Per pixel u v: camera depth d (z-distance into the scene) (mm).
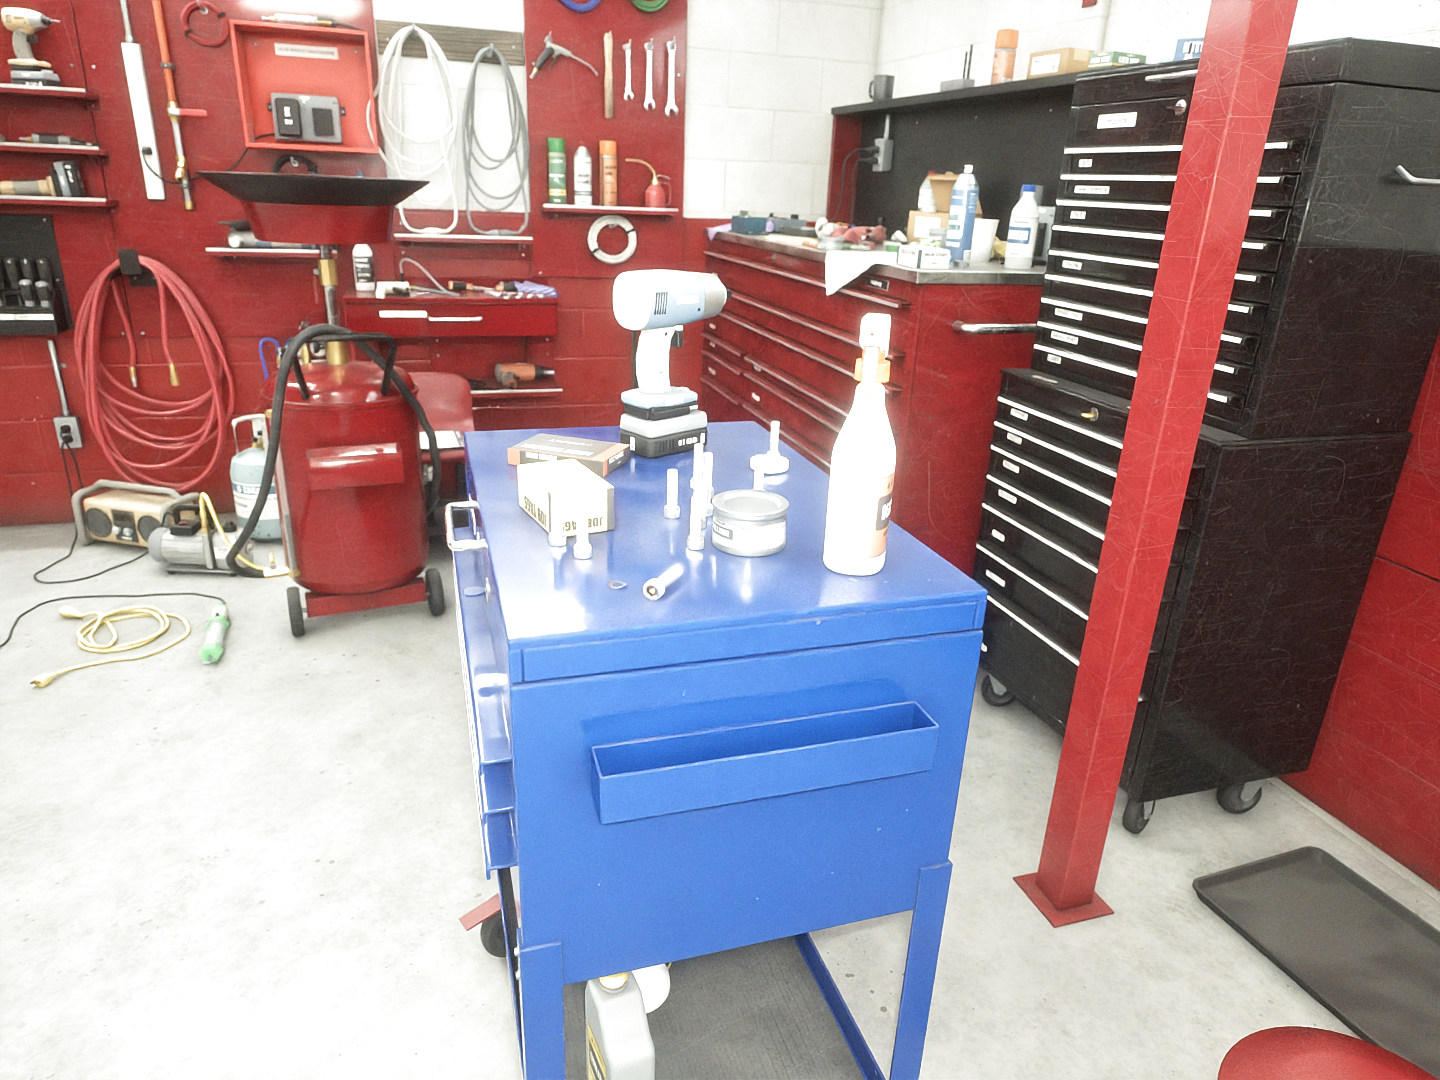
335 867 1861
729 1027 1345
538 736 816
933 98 3042
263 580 3125
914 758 896
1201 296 1405
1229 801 2127
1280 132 1583
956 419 2379
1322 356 1671
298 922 1722
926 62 3510
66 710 2346
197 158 3244
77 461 3477
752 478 1229
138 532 3271
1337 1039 1110
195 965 1621
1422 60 1511
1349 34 1974
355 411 2561
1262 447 1688
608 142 3564
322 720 2352
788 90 3796
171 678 2511
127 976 1593
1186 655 1821
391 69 3343
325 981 1600
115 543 3370
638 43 3546
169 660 2601
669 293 1231
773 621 850
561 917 895
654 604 852
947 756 977
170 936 1679
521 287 3611
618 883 902
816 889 987
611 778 796
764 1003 1388
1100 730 1676
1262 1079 1048
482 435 1373
